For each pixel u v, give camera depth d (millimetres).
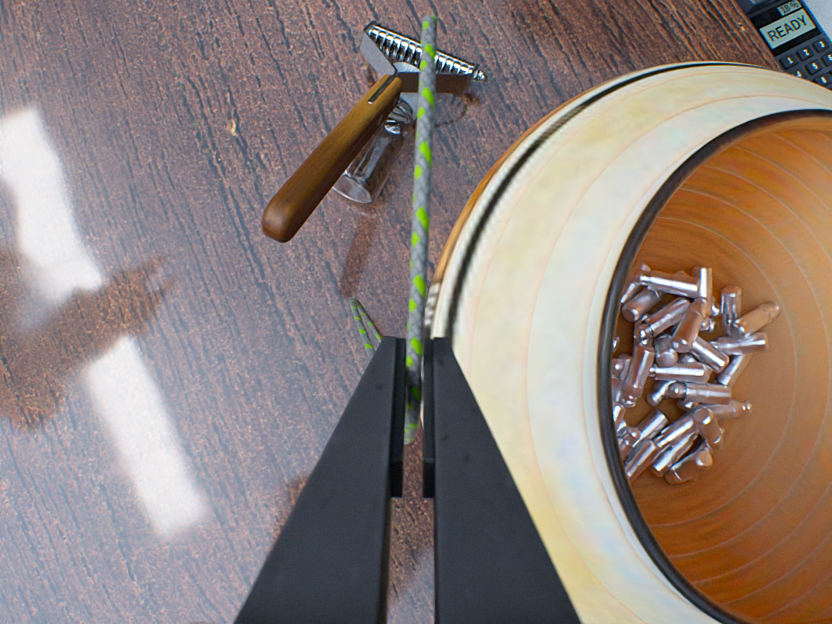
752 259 325
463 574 69
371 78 358
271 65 360
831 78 477
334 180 266
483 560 71
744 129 169
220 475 338
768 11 482
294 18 362
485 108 356
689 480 327
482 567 70
